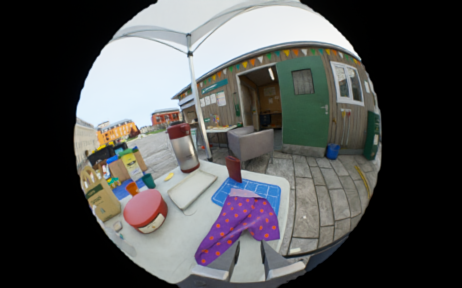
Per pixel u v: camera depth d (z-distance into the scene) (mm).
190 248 144
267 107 4371
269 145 1487
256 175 434
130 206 194
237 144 1376
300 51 1050
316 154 1411
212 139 3218
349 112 833
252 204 272
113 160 1291
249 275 60
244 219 231
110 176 1227
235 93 2143
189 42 638
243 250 138
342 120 1018
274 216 214
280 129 4079
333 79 883
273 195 295
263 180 390
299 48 1028
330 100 1085
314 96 1167
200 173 524
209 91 2603
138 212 182
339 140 1152
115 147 1704
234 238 175
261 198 293
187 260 103
